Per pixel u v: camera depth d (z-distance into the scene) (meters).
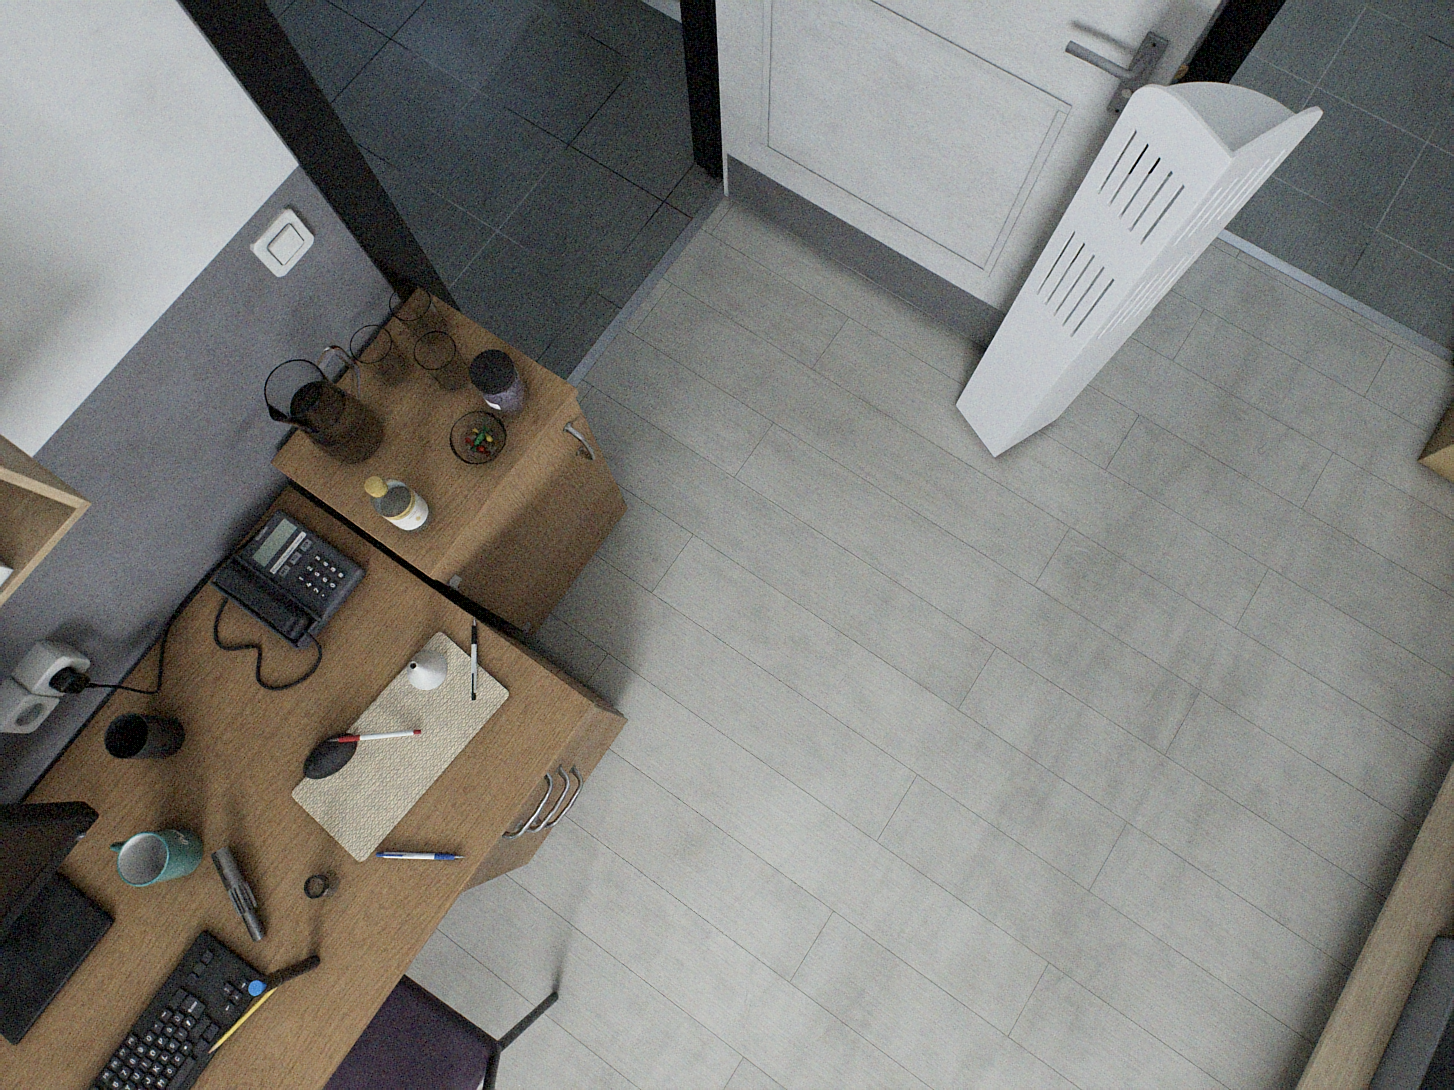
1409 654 2.215
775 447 2.385
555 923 2.105
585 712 1.484
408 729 1.478
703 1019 2.047
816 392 2.422
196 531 1.475
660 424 2.409
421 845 1.437
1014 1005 2.040
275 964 1.398
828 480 2.359
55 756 1.491
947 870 2.114
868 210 2.224
